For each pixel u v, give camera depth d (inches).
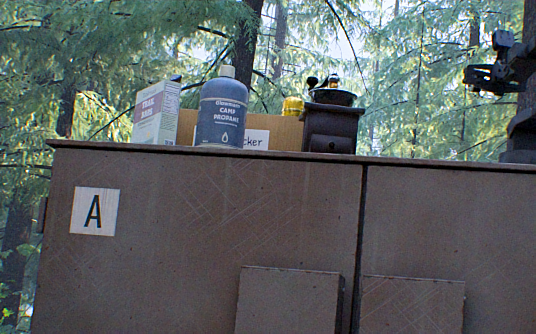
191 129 83.75
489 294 68.19
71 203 74.68
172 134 78.30
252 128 83.27
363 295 65.85
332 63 1366.22
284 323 66.29
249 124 83.37
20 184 582.35
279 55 1291.54
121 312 72.18
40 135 488.16
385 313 65.35
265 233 71.74
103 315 72.35
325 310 66.04
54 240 74.26
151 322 71.66
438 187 70.42
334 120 76.57
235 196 72.71
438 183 70.48
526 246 68.50
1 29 510.40
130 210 73.79
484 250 68.92
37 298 73.47
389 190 70.95
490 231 69.14
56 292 73.33
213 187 73.13
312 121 76.42
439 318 64.70
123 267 72.91
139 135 80.86
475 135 793.91
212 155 74.31
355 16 479.55
